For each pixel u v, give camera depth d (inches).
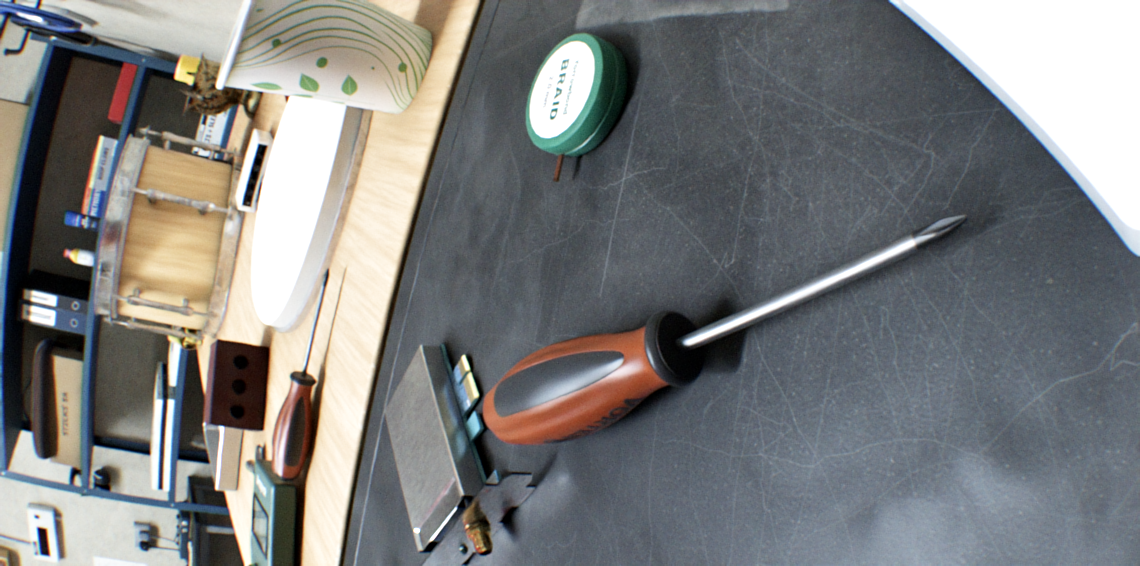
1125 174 2.76
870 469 4.73
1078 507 3.27
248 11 10.73
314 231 16.02
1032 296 3.92
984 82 4.26
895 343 4.80
